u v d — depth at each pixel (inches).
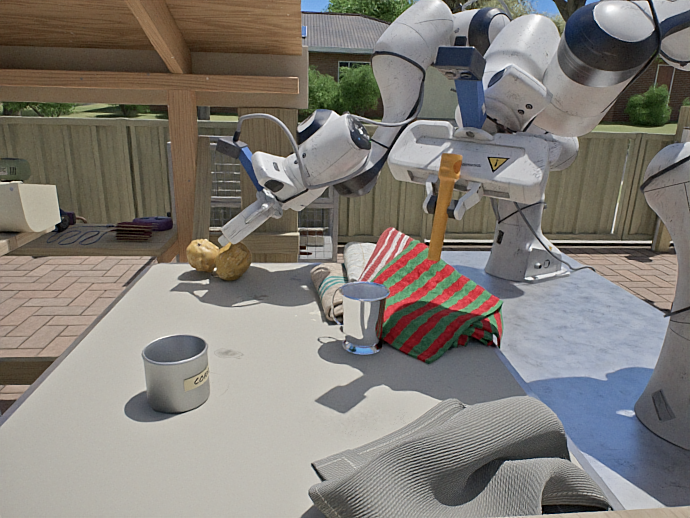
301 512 15.94
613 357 34.18
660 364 26.50
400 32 35.98
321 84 804.53
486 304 30.49
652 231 153.17
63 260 126.05
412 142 25.30
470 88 21.98
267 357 25.65
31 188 32.24
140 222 60.79
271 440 19.32
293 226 66.31
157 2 45.73
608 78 21.68
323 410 21.34
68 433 19.32
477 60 20.39
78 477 17.08
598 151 144.80
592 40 21.05
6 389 69.76
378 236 145.57
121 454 18.28
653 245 151.31
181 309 31.21
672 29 21.89
